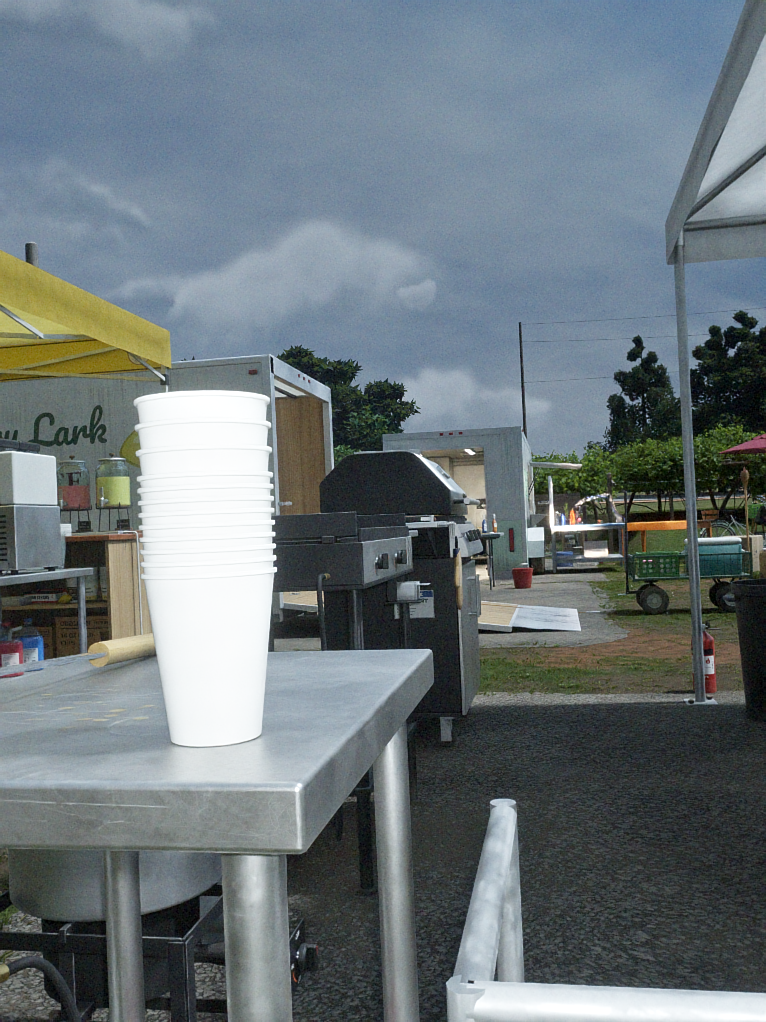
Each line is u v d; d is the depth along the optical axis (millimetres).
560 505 25871
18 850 1434
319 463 9863
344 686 815
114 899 1039
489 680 5359
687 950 1938
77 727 688
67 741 641
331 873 2459
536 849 2571
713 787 3076
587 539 26157
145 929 1448
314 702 745
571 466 17195
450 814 2913
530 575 12434
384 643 3803
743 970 1843
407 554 2976
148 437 608
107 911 1044
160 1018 1758
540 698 4737
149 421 603
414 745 3044
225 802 518
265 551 621
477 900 693
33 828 538
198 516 594
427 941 2033
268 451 632
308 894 2324
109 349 6174
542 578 14366
